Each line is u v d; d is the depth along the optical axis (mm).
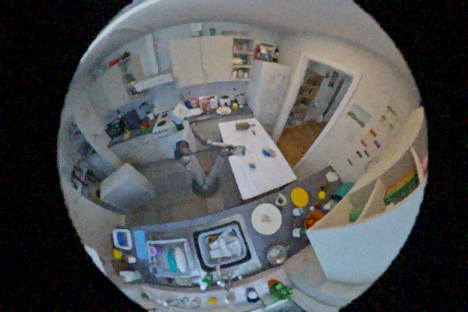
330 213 378
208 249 719
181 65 1128
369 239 94
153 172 1882
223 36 1001
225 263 577
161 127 1501
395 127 353
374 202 183
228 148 1283
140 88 986
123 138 1251
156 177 1823
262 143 1523
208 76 1411
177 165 2067
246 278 481
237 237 794
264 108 1906
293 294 245
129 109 1373
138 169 1859
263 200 923
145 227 613
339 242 187
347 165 1000
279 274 428
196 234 744
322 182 1063
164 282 324
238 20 914
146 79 989
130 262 289
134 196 1217
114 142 1183
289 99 1745
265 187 1100
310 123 3591
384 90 363
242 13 657
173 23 652
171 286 319
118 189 920
